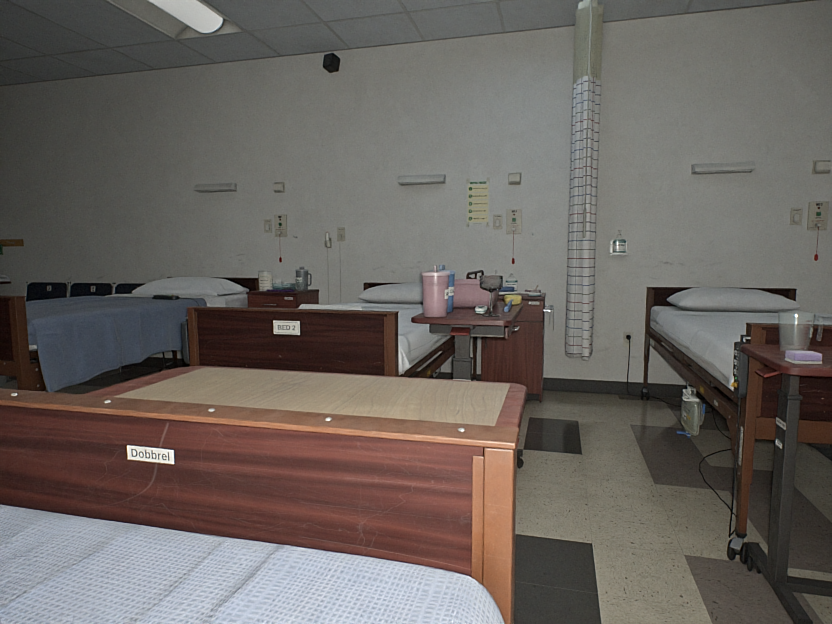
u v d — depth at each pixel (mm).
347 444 623
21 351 2567
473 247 4247
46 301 3468
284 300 4236
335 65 4260
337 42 4195
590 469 2654
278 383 1030
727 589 1699
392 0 3508
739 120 3697
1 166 5339
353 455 623
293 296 4213
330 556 567
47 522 645
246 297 4438
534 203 4095
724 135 3729
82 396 757
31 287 5339
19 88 5187
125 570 547
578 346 3641
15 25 3872
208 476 677
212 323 2283
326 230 4543
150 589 516
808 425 1753
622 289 4001
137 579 532
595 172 3539
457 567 605
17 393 774
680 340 2716
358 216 4459
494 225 4181
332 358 2160
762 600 1644
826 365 1387
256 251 4729
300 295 4276
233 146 4680
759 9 3601
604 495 2366
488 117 4115
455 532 601
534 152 4057
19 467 755
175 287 4284
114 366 3080
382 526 623
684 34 3727
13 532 621
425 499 606
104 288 5131
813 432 1752
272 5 3577
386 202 4387
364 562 555
